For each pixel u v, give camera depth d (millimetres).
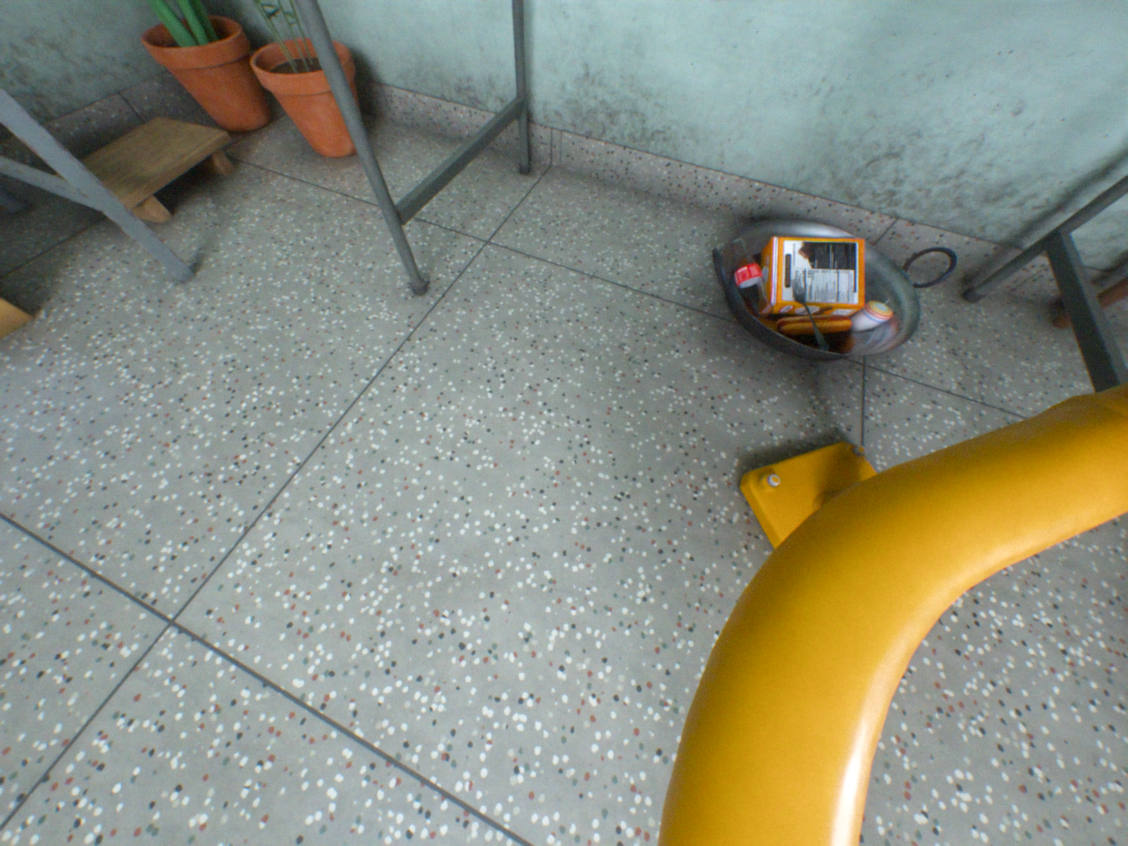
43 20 905
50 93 952
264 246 902
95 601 527
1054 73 637
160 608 525
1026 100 672
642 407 716
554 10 836
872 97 747
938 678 517
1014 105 682
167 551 562
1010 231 826
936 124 741
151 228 920
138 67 1070
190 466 628
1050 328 858
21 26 881
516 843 425
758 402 730
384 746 462
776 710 180
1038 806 456
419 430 675
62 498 595
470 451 659
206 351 744
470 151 814
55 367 714
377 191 632
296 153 1106
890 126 769
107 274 838
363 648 511
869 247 810
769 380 757
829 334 805
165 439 650
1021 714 500
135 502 596
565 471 646
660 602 551
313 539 578
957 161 771
